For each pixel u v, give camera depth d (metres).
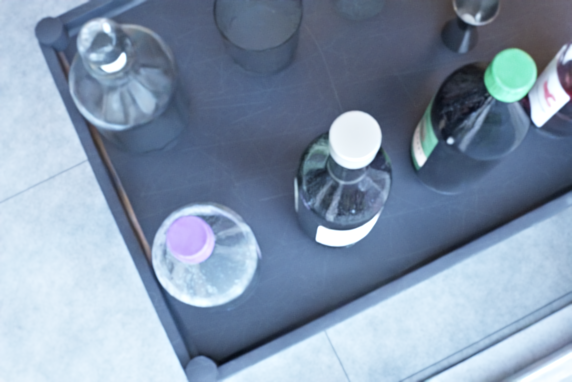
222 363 0.808
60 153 1.579
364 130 0.540
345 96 0.856
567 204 0.812
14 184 1.569
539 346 1.491
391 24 0.869
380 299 0.798
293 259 0.827
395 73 0.860
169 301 0.820
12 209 1.561
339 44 0.866
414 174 0.841
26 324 1.522
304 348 1.510
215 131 0.851
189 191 0.841
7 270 1.540
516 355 1.489
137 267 0.806
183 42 0.868
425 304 1.522
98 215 1.557
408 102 0.854
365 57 0.863
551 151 0.844
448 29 0.851
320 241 0.789
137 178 0.843
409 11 0.872
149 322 1.521
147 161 0.846
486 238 0.807
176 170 0.844
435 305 1.521
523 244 1.539
